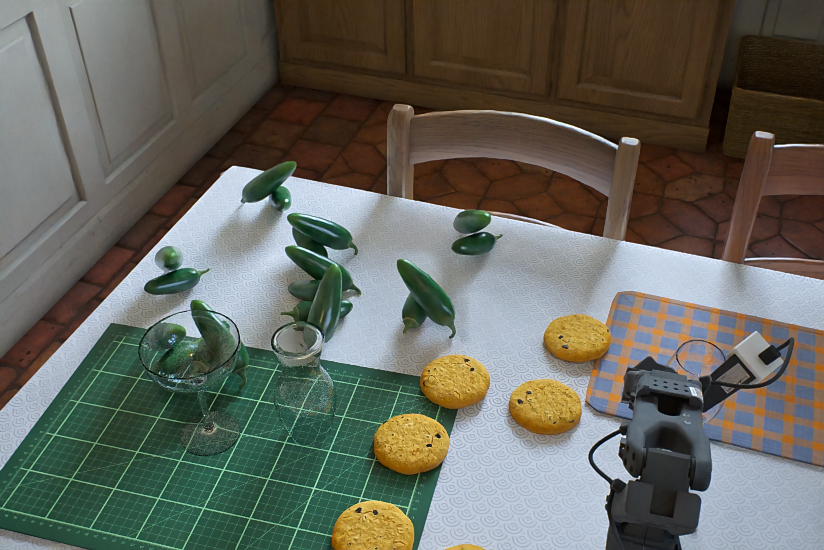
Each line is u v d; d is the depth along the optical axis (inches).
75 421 39.34
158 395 40.48
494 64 114.49
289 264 47.84
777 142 108.22
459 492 36.30
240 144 116.03
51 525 35.18
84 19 87.79
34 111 83.89
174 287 45.18
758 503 35.65
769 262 49.24
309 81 126.40
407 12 114.94
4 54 78.84
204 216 51.33
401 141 51.30
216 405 39.96
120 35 93.58
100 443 38.36
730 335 42.94
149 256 48.49
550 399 39.47
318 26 119.83
